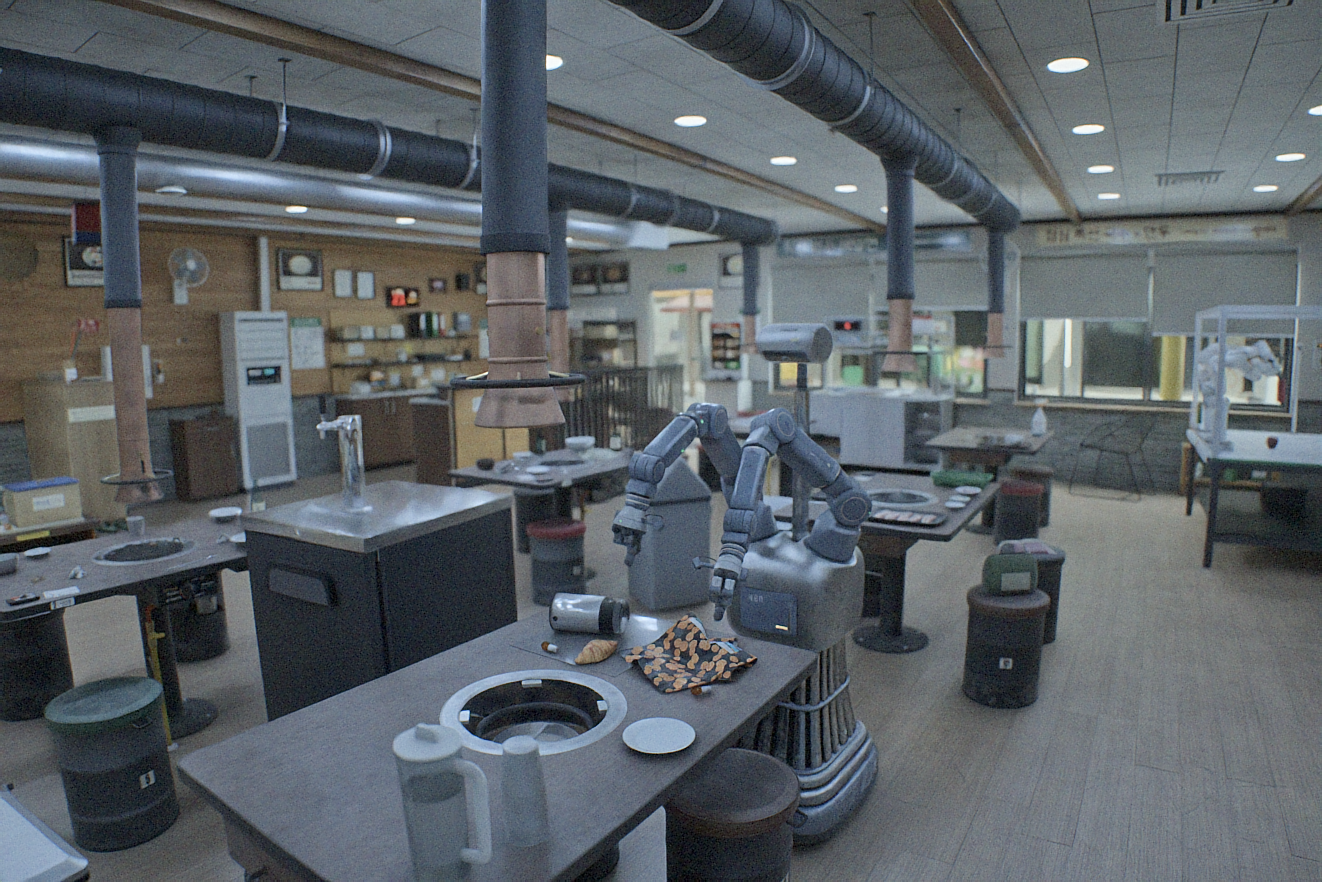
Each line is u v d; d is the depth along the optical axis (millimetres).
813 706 2209
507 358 1451
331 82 3275
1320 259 6109
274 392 7642
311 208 6030
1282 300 6296
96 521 5006
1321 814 2075
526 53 1382
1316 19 2418
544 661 1844
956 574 4716
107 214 2545
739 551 1820
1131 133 4103
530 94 1397
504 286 1436
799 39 2221
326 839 1125
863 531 3139
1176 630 3611
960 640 3669
